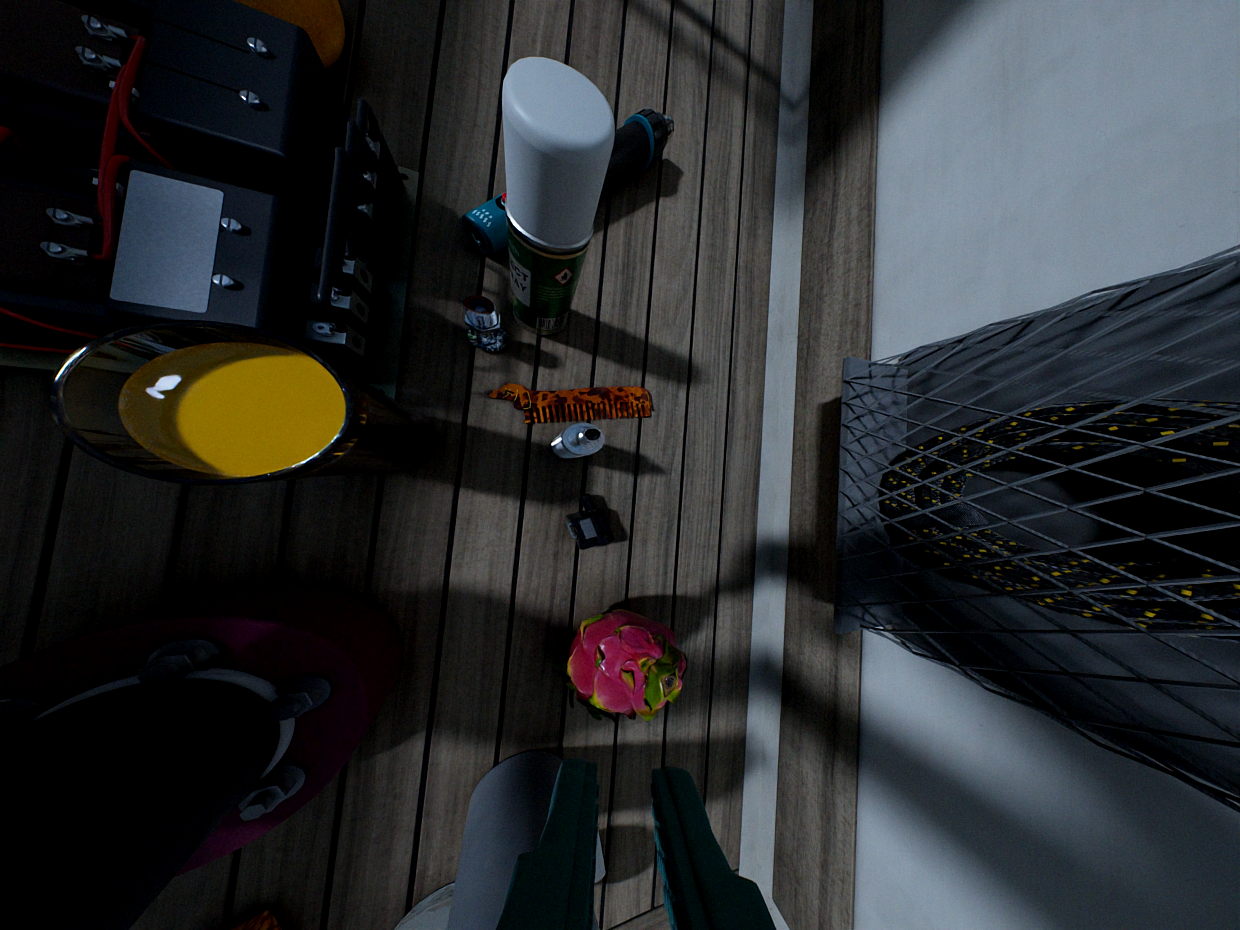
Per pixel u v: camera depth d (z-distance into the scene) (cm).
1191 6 12.5
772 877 26.8
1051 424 10.7
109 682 12.1
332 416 10.3
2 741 9.8
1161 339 12.3
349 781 18.3
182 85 11.6
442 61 21.2
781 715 27.1
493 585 21.2
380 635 17.5
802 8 33.4
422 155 20.7
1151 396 8.9
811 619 25.3
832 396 25.4
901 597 19.4
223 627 13.3
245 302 12.0
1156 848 11.5
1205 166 11.9
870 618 18.4
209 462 9.3
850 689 21.9
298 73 12.9
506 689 21.4
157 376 9.0
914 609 18.9
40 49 11.3
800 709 25.4
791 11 33.5
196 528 16.5
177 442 9.0
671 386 26.4
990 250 17.4
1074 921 13.0
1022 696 14.4
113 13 12.5
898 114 22.9
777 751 27.5
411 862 19.2
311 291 14.3
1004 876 14.9
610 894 23.3
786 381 30.6
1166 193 12.6
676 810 6.0
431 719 19.8
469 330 20.7
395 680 19.0
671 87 27.4
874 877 19.8
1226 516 7.8
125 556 15.6
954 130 19.6
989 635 15.9
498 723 21.1
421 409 20.1
